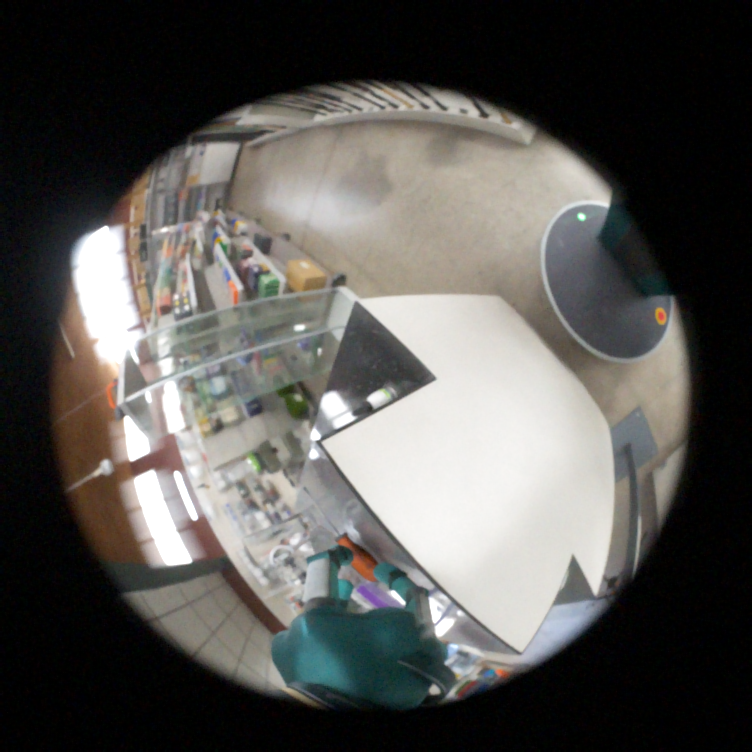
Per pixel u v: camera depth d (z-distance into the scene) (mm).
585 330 464
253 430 2288
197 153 1503
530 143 295
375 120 656
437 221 883
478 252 824
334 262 1538
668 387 301
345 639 56
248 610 3236
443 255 956
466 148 528
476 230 775
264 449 1934
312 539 317
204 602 1910
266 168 1691
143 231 2081
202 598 1964
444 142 568
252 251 1466
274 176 1642
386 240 1148
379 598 338
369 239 1228
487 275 847
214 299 1301
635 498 304
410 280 1160
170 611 948
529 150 332
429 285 1090
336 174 1126
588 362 635
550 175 361
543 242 449
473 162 565
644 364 405
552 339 737
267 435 2312
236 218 2553
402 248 1101
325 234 1483
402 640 58
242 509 3418
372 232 1187
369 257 1292
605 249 290
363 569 206
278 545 365
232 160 2138
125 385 586
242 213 2599
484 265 835
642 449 448
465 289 958
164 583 1124
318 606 79
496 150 443
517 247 683
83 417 2087
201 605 1747
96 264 1964
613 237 206
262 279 1232
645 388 419
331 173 1148
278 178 1607
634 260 181
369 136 776
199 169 1955
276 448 1983
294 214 1658
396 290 1256
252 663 1238
